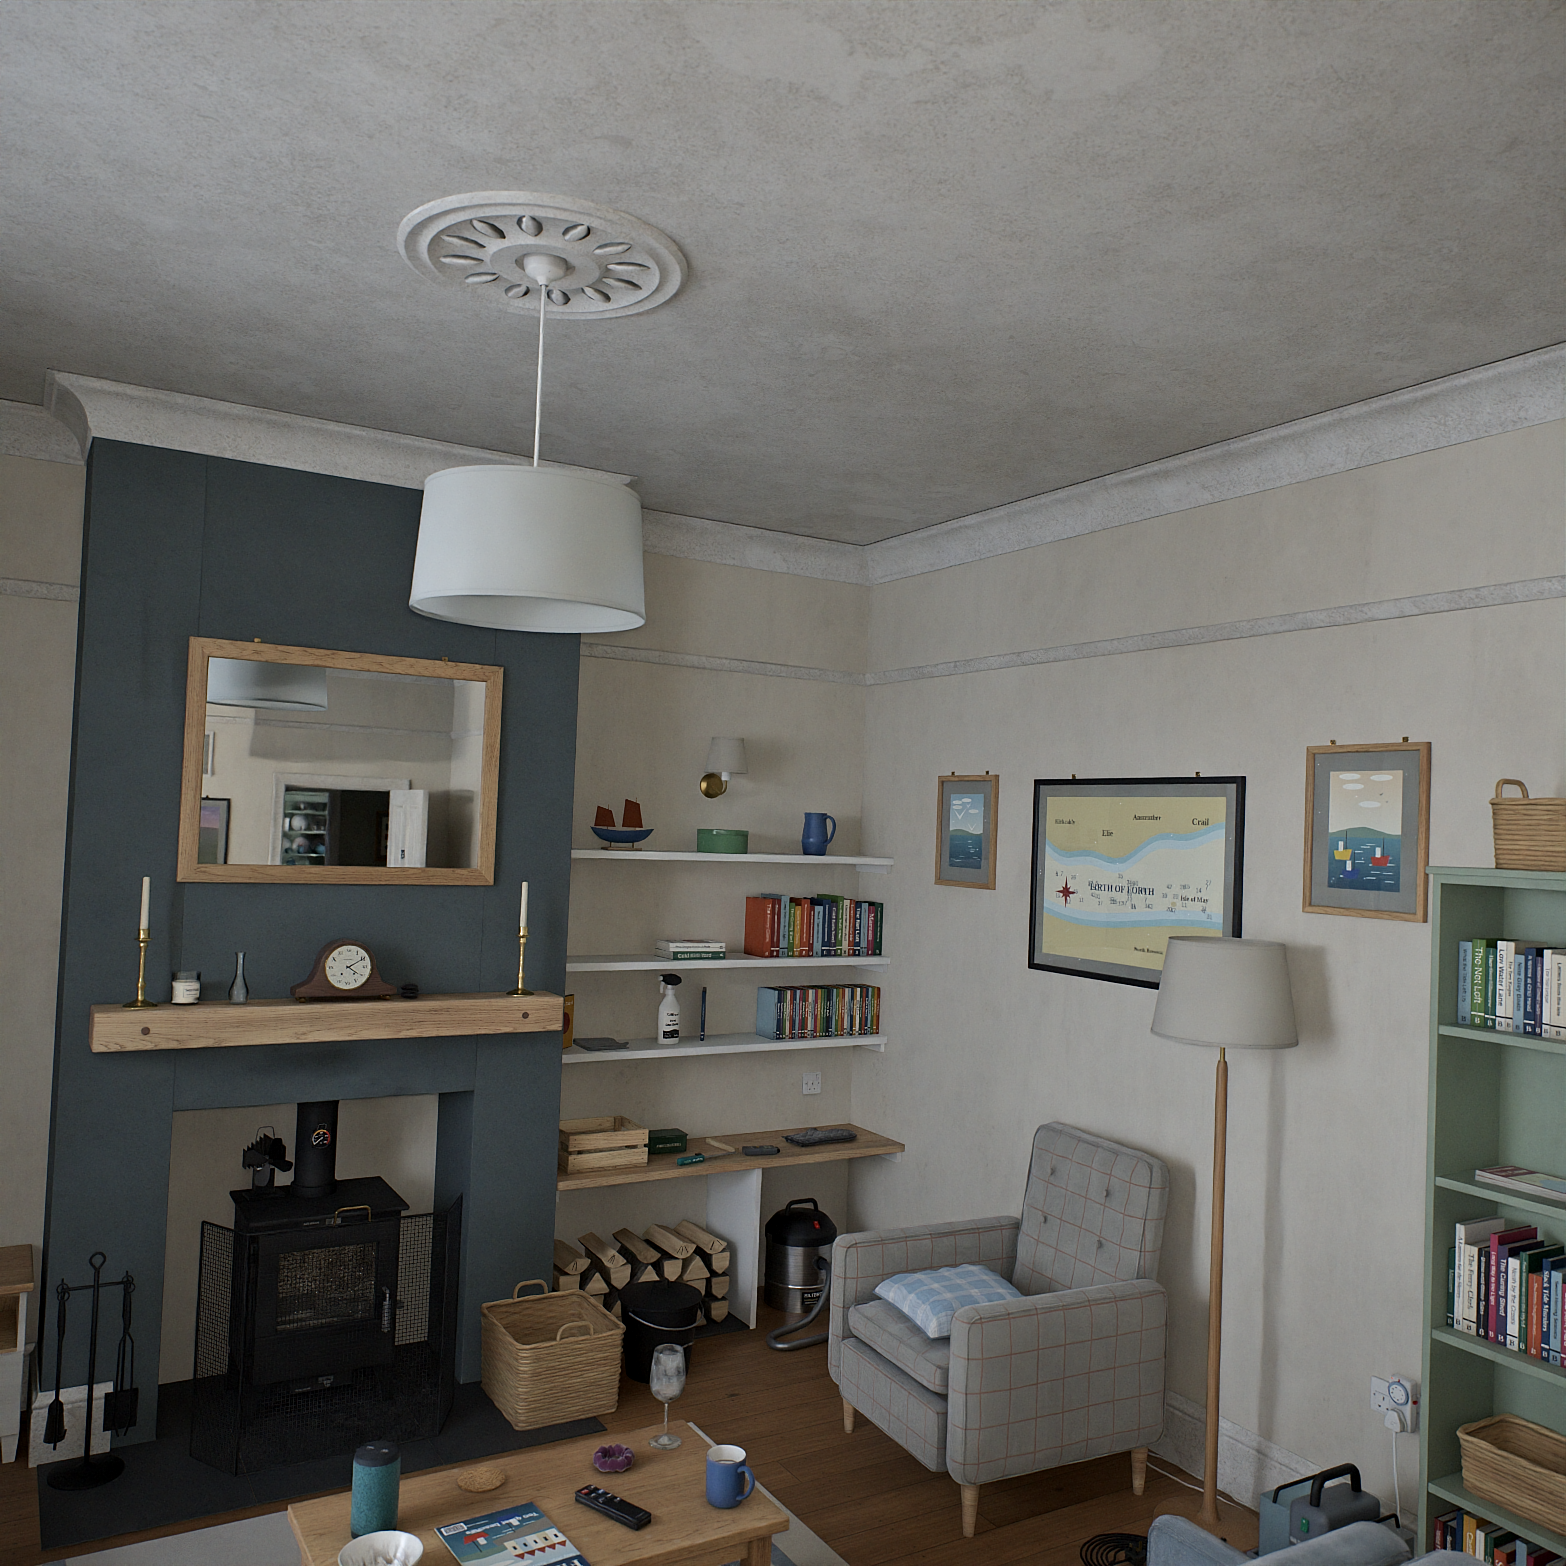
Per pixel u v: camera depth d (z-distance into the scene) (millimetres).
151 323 3230
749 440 4016
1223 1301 3835
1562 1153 2994
